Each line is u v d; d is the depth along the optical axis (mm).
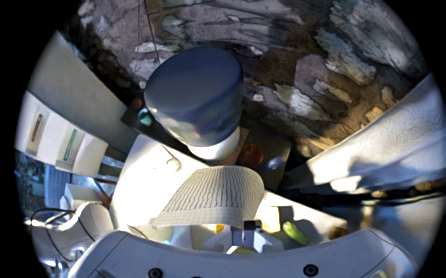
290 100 470
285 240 483
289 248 471
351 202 809
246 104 655
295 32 222
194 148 565
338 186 638
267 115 644
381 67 141
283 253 58
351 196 1067
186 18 269
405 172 192
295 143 784
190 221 101
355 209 643
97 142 573
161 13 238
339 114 403
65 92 284
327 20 143
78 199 379
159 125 840
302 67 327
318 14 141
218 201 127
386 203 436
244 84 513
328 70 277
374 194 714
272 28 244
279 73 383
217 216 104
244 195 154
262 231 90
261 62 379
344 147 448
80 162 462
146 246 58
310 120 512
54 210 75
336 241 55
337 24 133
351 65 204
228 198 132
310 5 129
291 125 629
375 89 210
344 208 773
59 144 288
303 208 514
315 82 332
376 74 172
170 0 178
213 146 537
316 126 537
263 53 343
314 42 227
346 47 176
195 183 193
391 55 82
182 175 567
